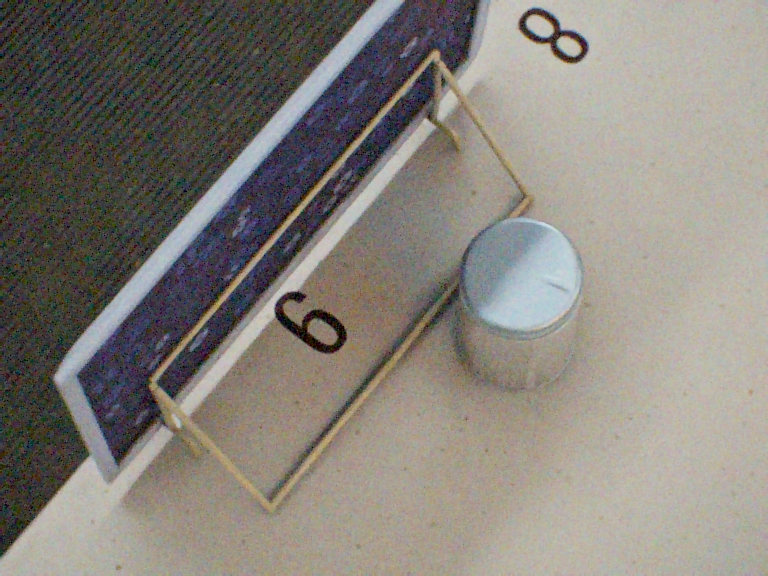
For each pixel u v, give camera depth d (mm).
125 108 2661
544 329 1401
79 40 2694
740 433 1517
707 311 1548
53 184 2629
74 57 2686
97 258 2595
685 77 1611
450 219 1578
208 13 2700
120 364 1297
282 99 2657
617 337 1544
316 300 1560
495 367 1487
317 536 1501
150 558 1499
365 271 1566
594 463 1513
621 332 1545
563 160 1591
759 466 1509
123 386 1345
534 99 1608
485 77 1615
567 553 1492
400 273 1565
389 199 1584
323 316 1555
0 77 2680
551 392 1531
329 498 1510
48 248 2601
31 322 2569
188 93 2665
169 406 1410
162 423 1500
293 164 1336
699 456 1512
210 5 2705
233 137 2643
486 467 1514
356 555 1496
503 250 1418
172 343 1385
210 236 1274
